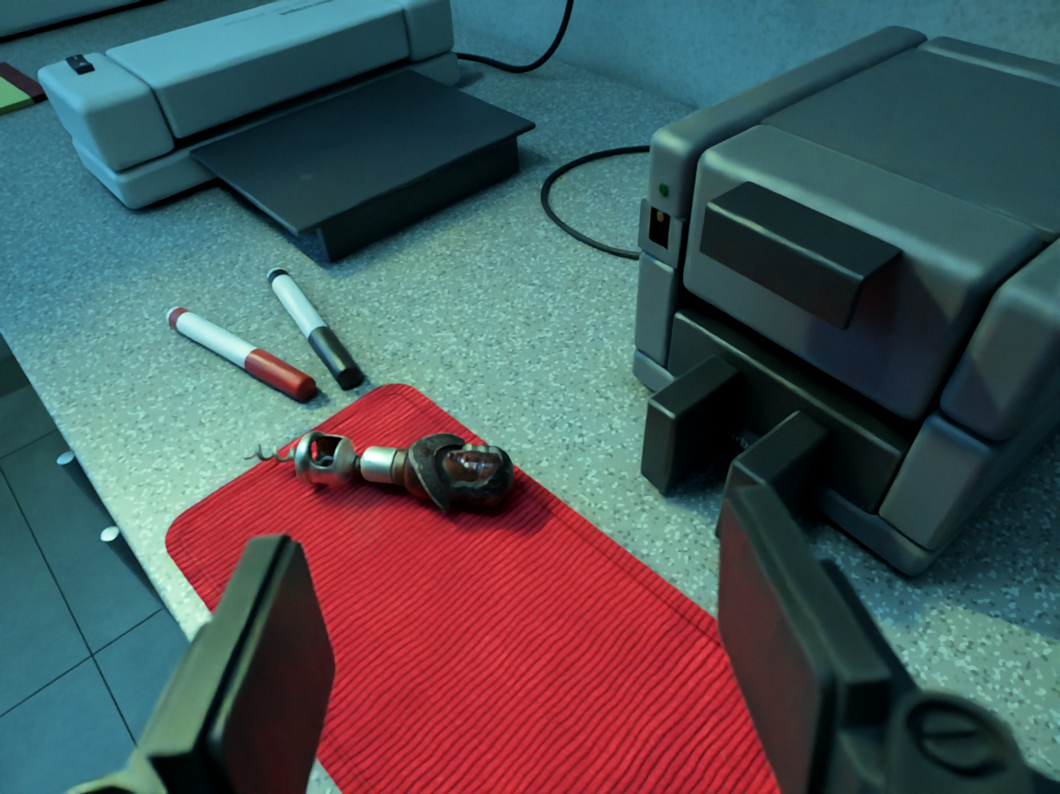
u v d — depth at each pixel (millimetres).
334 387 450
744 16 646
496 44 865
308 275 538
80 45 937
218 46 621
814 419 325
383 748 291
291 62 633
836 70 357
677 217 335
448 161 573
